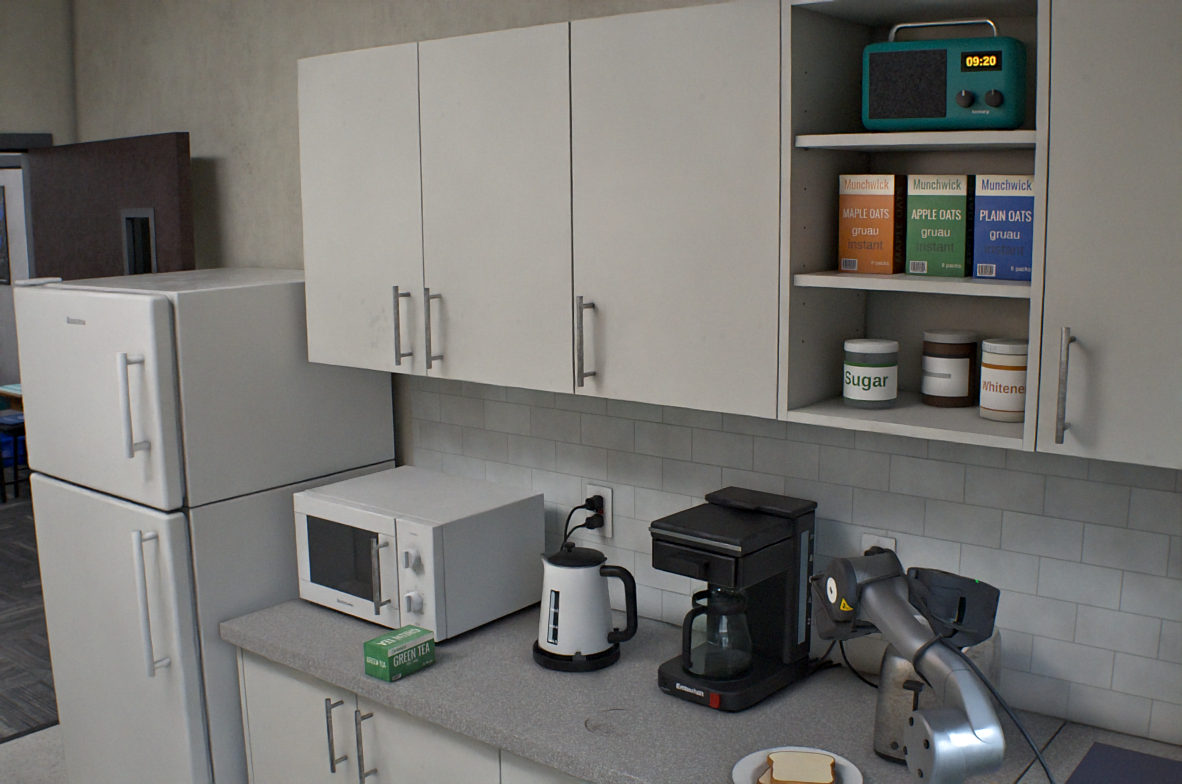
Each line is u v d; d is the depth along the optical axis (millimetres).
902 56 1847
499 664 2384
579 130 2152
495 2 2659
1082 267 1626
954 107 1815
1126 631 1968
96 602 2791
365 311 2594
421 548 2448
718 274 2012
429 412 2984
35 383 2827
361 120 2514
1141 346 1589
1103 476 1960
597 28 2092
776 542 2157
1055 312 1661
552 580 2351
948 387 1970
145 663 2560
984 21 1800
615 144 2106
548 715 2143
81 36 3812
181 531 2555
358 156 2536
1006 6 1810
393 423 3085
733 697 2129
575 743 2030
